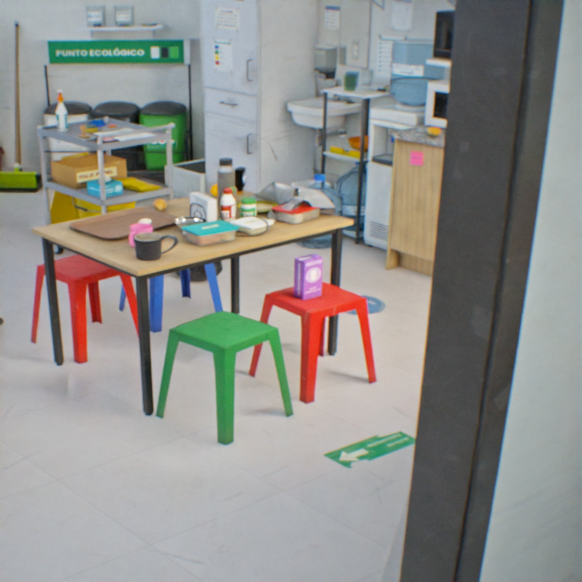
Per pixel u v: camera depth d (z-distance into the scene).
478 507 1.952
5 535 3.298
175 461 3.724
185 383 4.325
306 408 4.094
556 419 2.022
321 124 6.029
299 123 6.142
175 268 3.845
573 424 2.072
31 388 4.303
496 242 1.685
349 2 5.914
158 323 4.827
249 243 3.984
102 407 4.132
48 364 4.524
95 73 7.225
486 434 1.863
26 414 4.085
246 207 4.239
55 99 7.344
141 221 4.196
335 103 6.151
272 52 6.030
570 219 1.775
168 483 3.583
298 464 3.689
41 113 7.405
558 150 1.676
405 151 5.210
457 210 1.726
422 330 4.807
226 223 4.038
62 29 7.093
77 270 4.487
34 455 3.780
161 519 3.373
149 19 7.005
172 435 3.906
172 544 3.239
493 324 1.758
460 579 2.030
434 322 1.850
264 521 3.352
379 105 6.019
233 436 3.841
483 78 1.597
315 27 6.143
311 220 4.255
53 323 4.399
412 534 2.086
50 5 7.019
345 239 6.102
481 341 1.780
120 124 5.712
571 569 2.353
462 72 1.623
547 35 1.525
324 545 3.218
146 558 3.171
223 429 3.810
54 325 4.403
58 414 4.081
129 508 3.438
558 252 1.792
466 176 1.687
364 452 3.759
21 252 5.975
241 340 3.754
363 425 3.953
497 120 1.604
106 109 7.050
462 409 1.867
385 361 4.494
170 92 7.242
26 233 6.315
